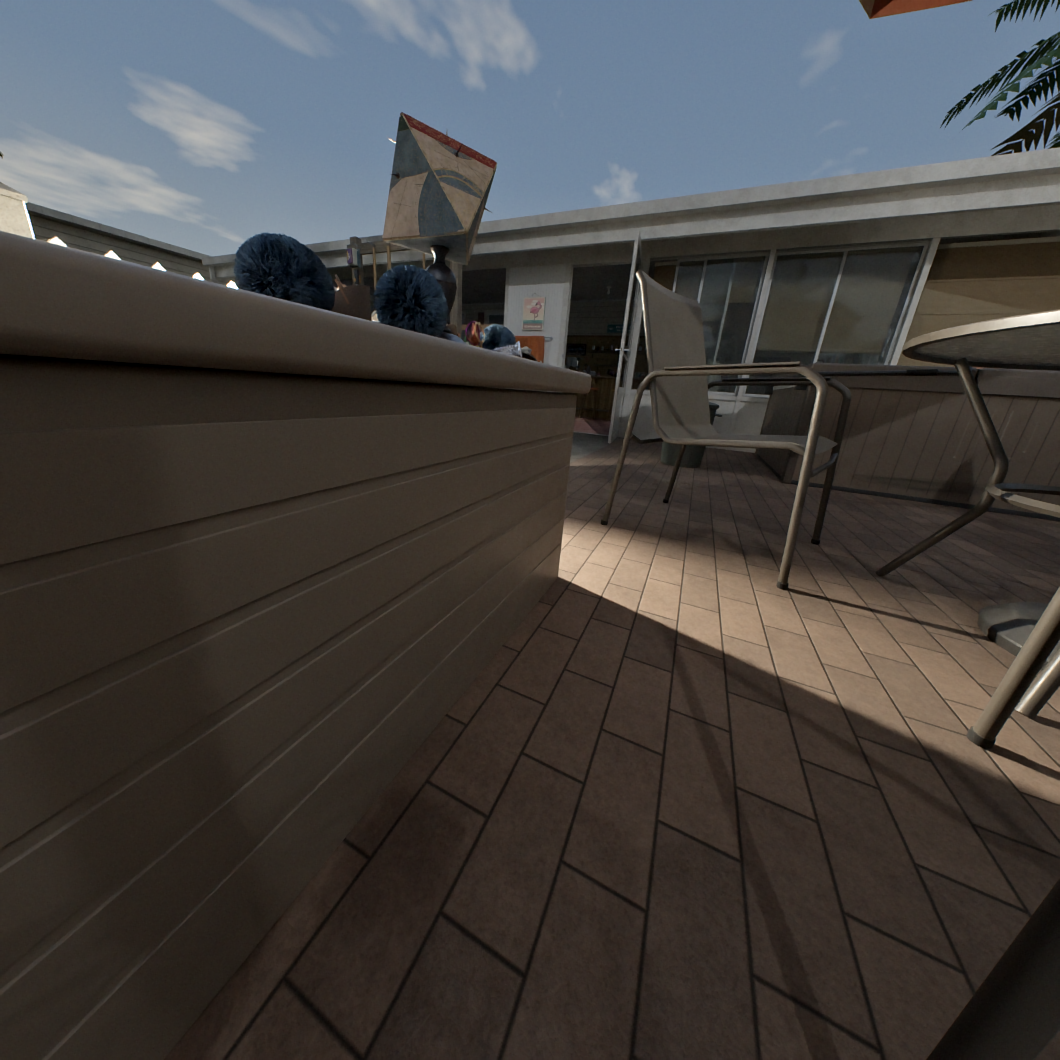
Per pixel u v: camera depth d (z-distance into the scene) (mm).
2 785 187
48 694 197
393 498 402
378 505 384
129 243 6484
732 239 3924
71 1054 233
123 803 234
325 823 400
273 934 362
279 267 389
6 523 173
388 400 374
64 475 186
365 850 431
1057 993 197
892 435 2389
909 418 2335
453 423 476
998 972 217
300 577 317
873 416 2405
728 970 360
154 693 238
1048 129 5173
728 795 521
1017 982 208
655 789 522
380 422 366
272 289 409
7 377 167
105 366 197
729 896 414
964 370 1057
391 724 474
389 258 3296
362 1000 327
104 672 216
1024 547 1666
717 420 4414
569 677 715
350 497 350
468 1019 321
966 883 441
